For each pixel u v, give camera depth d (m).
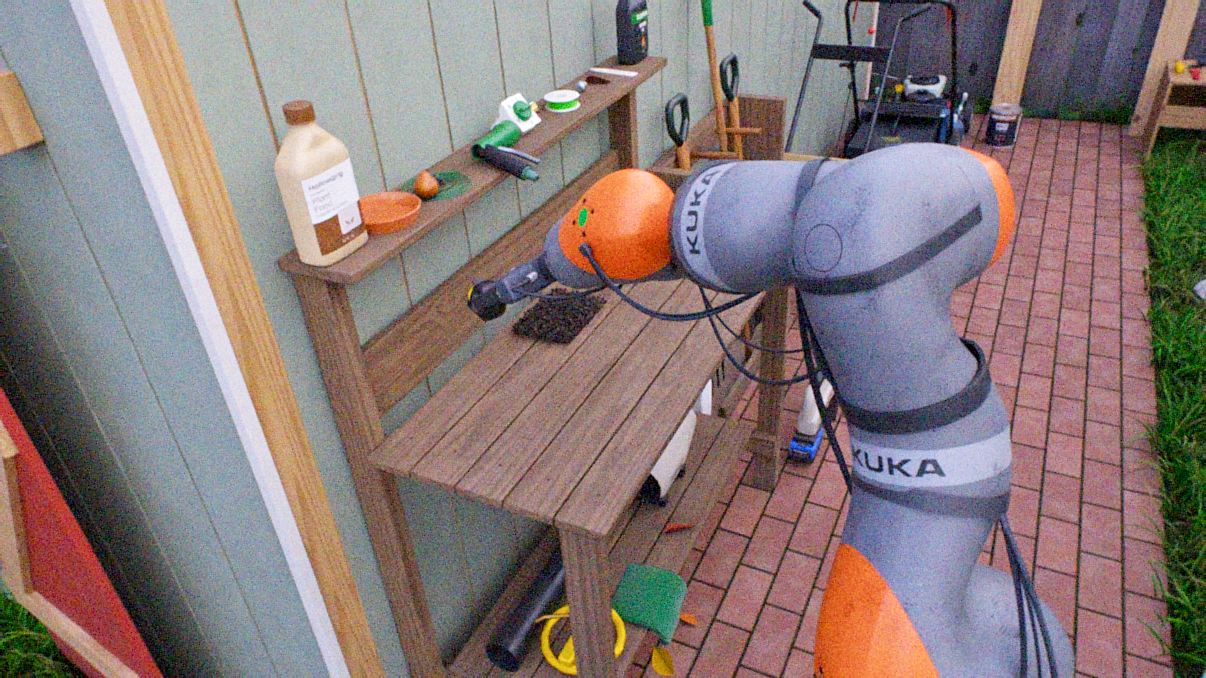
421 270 1.585
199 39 1.079
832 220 0.665
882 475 0.739
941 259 0.664
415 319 1.530
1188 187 3.573
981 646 0.739
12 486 1.438
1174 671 1.879
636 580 1.957
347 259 1.226
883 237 0.647
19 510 1.533
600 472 1.345
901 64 5.167
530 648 1.837
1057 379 2.874
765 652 2.049
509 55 1.703
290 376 1.338
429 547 1.806
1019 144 4.626
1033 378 2.887
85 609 1.670
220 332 1.184
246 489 1.390
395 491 1.517
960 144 4.433
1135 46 4.602
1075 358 2.967
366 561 1.616
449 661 1.985
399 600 1.662
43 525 1.502
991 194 0.692
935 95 4.414
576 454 1.385
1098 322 3.143
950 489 0.712
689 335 1.662
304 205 1.151
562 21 1.860
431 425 1.473
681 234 0.871
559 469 1.357
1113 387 2.821
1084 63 4.744
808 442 2.543
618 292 0.983
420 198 1.395
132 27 0.999
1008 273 3.487
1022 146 4.600
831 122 4.566
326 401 1.424
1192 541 2.153
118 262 1.202
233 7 1.114
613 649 1.468
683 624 2.132
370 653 1.690
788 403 2.852
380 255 1.234
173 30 1.045
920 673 0.728
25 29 1.022
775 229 0.812
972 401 0.696
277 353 1.303
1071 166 4.338
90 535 1.819
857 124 4.502
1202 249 3.422
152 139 1.036
